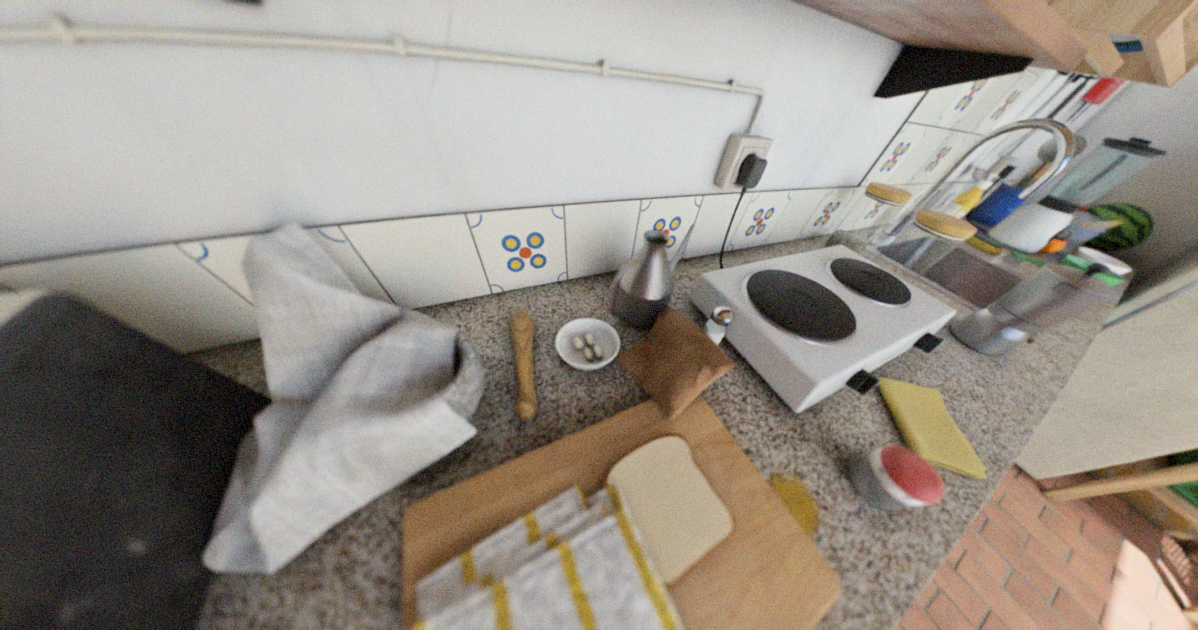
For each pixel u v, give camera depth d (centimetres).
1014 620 91.0
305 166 26.6
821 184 64.8
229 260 28.6
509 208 38.3
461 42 25.1
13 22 15.0
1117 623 92.0
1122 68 58.5
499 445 30.1
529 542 22.3
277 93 22.5
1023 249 95.0
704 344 34.0
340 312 27.2
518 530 22.8
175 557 18.6
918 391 40.8
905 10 28.4
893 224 87.4
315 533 21.5
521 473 26.5
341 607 20.4
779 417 36.4
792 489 30.1
